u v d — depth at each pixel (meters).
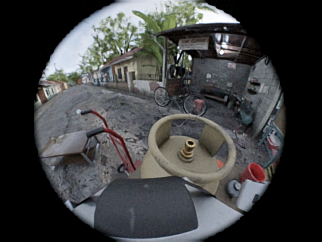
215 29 1.297
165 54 2.490
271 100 1.060
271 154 0.907
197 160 0.182
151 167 0.189
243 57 2.169
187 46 1.946
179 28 1.344
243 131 1.990
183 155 0.181
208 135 0.215
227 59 3.131
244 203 0.077
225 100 3.907
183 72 3.474
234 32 1.010
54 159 0.900
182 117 0.227
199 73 4.590
